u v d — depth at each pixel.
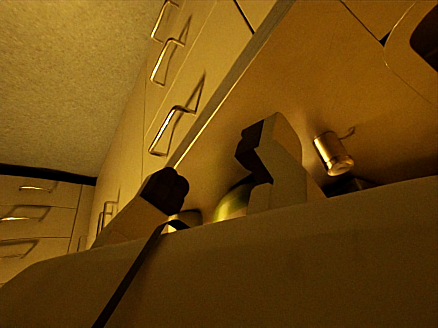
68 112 1.277
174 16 0.741
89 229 1.361
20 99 1.183
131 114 1.001
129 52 1.091
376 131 0.404
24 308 0.077
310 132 0.373
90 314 0.050
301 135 0.374
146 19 0.997
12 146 1.396
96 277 0.060
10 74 1.094
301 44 0.252
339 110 0.345
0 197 1.352
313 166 0.456
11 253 1.243
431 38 0.526
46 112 1.254
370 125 0.387
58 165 1.579
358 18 0.242
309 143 0.395
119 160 0.996
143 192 0.108
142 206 0.108
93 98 1.241
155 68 0.603
